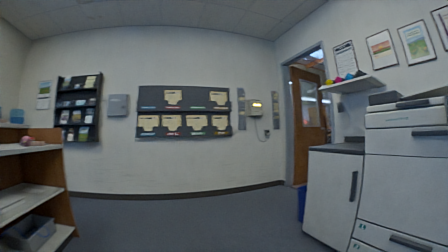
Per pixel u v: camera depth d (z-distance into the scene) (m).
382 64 1.108
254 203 2.137
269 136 2.825
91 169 1.911
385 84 1.102
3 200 0.367
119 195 2.028
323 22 1.769
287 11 1.998
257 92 2.787
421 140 0.430
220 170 2.532
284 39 2.647
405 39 0.799
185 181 2.359
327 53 1.820
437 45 0.520
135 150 2.155
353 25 1.345
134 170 2.133
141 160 2.175
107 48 2.028
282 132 2.878
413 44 0.735
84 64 1.901
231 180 2.581
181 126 2.302
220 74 2.594
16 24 0.933
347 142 1.379
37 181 0.841
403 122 0.532
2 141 0.568
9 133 0.655
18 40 1.124
